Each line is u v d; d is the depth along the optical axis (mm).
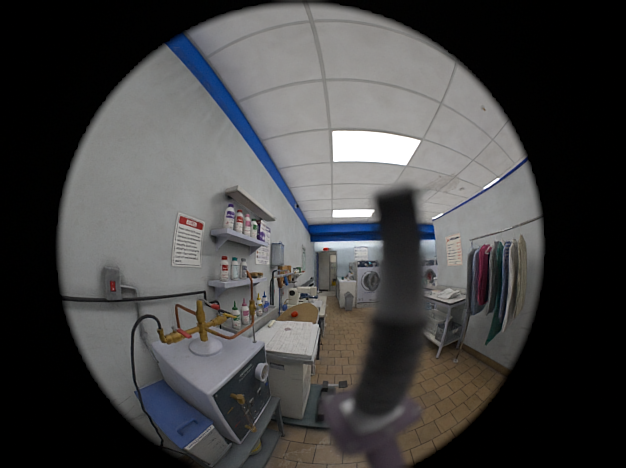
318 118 1034
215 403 173
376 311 55
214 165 742
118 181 165
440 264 1733
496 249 388
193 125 463
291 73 520
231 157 903
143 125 166
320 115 993
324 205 3297
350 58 312
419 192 2105
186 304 549
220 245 827
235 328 707
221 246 882
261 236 1245
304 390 663
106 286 126
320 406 55
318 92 719
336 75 513
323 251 6356
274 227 1867
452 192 1685
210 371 268
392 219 50
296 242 3105
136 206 285
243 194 904
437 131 691
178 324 443
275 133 1243
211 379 234
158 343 277
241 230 948
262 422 285
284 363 670
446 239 1560
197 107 421
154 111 175
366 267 4210
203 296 683
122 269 225
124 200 219
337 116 982
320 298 2664
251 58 315
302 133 1257
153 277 380
